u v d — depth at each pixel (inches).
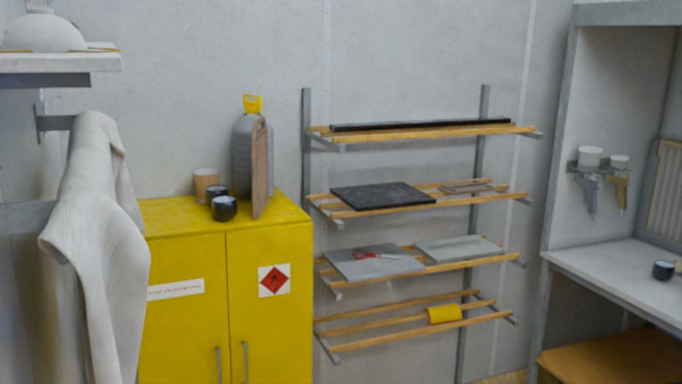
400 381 109.56
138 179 79.86
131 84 76.04
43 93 61.26
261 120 72.84
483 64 96.71
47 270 52.20
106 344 27.69
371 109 90.89
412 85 92.55
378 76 89.75
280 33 81.86
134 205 59.70
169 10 75.31
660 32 101.41
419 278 104.30
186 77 78.52
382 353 105.87
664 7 78.17
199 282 69.05
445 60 93.63
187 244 67.15
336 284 81.26
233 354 73.72
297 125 86.79
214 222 71.24
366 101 90.15
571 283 120.60
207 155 82.70
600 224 109.29
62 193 29.58
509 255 92.92
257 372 75.90
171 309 68.66
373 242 98.16
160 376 70.57
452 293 103.09
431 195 89.10
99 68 26.32
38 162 53.09
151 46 75.68
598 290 94.36
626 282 92.65
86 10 71.58
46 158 59.27
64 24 30.51
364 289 100.20
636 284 91.97
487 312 113.41
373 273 83.27
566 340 125.13
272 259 72.06
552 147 107.91
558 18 100.08
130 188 59.05
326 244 94.57
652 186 108.45
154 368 69.96
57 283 58.44
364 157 92.83
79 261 25.95
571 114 98.70
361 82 88.91
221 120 82.06
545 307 108.10
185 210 75.75
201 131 81.39
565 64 95.93
